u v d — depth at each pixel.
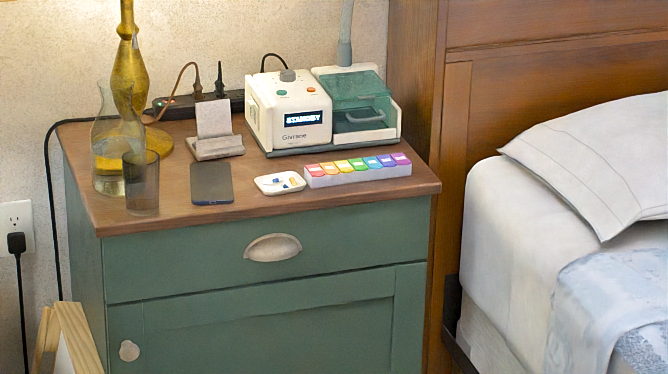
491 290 2.702
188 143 2.690
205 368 2.645
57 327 2.832
